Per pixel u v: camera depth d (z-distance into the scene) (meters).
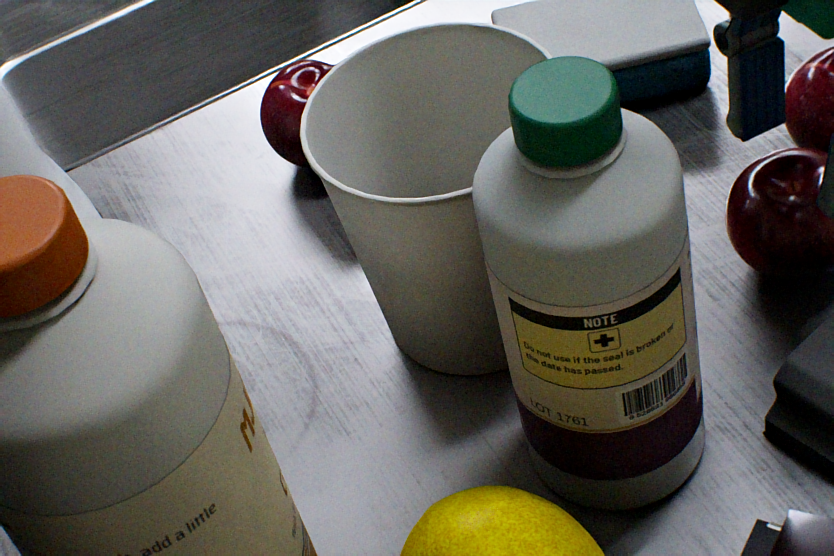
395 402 0.658
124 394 0.421
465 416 0.645
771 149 0.720
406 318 0.639
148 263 0.443
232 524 0.478
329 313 0.702
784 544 0.448
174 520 0.457
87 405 0.418
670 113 0.750
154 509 0.450
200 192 0.777
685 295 0.533
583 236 0.489
